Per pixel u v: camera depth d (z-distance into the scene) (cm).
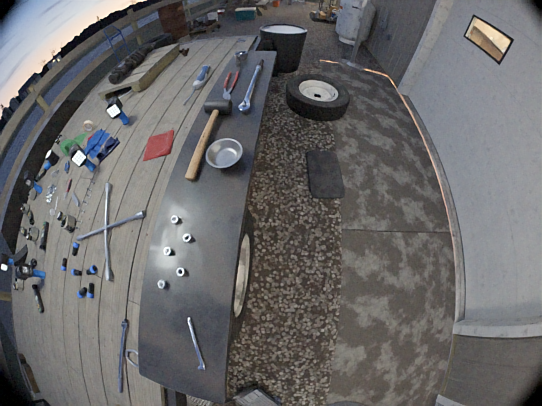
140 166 81.2
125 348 44.3
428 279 108.0
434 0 73.7
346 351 89.9
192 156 56.3
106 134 93.6
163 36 232.3
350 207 134.0
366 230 127.4
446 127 143.8
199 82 104.4
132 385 35.4
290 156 152.3
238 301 85.4
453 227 126.2
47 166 79.7
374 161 153.4
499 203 77.1
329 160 147.5
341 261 117.2
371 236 124.5
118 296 54.0
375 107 189.6
